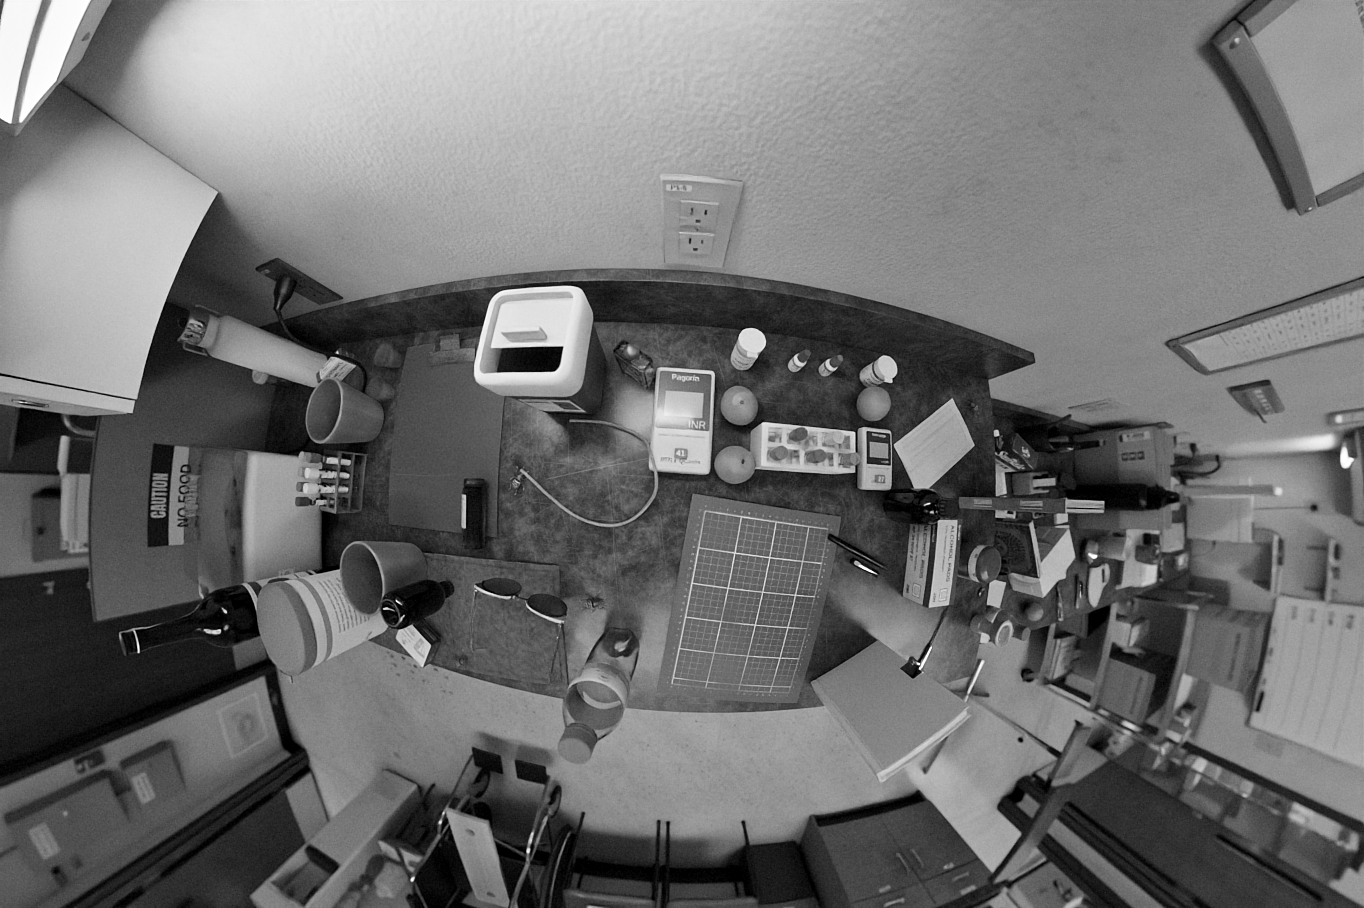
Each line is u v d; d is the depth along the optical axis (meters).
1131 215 0.086
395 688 1.197
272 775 0.798
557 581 0.384
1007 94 0.072
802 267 0.291
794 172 0.178
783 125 0.141
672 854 1.115
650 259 0.306
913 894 0.559
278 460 0.295
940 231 0.193
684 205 0.220
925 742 0.198
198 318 0.167
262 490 0.268
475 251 0.274
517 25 0.078
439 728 1.182
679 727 1.208
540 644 0.375
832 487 0.400
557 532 0.394
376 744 1.151
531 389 0.269
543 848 1.106
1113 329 0.201
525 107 0.130
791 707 0.372
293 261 0.211
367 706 1.177
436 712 1.192
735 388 0.367
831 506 0.398
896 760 0.197
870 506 0.398
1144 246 0.098
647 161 0.182
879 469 0.382
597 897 0.691
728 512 0.394
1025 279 0.203
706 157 0.176
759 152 0.166
